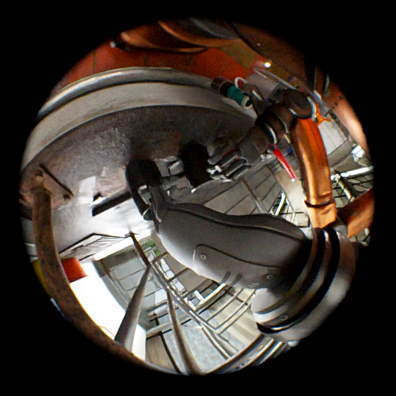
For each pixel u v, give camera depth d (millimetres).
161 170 287
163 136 182
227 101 329
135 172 148
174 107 142
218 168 170
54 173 59
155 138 174
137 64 221
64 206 113
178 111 149
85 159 102
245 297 1141
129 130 125
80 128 64
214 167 178
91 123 74
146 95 138
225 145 159
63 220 128
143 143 167
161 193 74
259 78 497
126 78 137
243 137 146
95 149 105
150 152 200
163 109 133
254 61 346
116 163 162
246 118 277
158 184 90
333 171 1771
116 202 257
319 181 100
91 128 77
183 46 110
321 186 99
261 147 146
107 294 706
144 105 116
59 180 75
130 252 2944
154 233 1442
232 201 2204
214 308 1149
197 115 175
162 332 693
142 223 619
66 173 83
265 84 495
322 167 91
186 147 257
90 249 404
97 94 104
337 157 1391
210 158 162
